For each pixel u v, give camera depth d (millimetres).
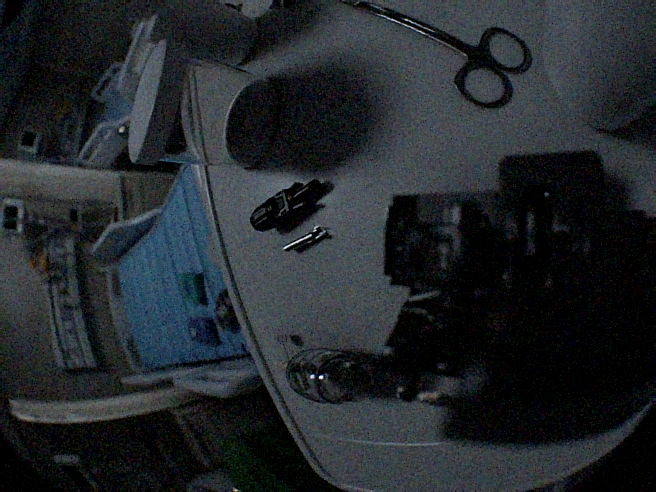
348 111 160
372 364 136
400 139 137
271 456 532
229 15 201
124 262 1519
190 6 170
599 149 66
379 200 144
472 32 108
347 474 128
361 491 112
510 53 95
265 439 600
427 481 84
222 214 249
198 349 1009
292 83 195
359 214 152
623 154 56
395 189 138
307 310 172
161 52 134
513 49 94
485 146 107
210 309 889
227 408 1270
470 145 112
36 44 1532
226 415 1224
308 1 191
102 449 604
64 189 1575
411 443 106
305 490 410
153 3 159
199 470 977
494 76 103
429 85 127
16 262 1004
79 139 1969
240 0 275
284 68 203
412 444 105
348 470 129
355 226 153
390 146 141
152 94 131
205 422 1112
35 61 1690
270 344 197
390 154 141
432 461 90
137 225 1396
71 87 2223
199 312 959
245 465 468
